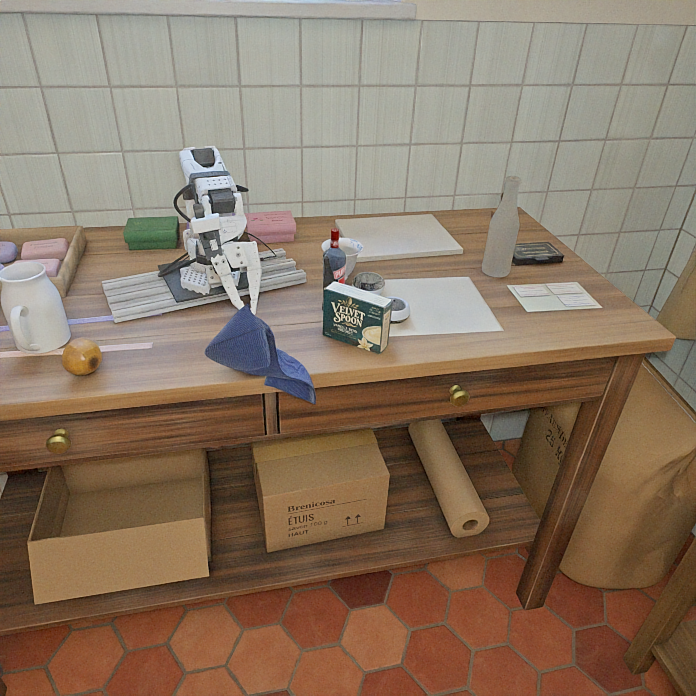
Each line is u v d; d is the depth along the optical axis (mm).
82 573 1212
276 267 1127
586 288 1139
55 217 1284
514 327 1010
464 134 1374
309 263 1185
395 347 946
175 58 1157
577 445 1195
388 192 1416
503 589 1559
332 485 1298
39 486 1515
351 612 1490
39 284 856
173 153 1259
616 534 1423
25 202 1253
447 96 1314
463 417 1804
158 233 1189
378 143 1343
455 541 1420
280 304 1046
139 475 1506
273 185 1346
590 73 1354
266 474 1314
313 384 892
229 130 1257
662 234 1668
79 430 884
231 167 1303
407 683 1350
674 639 1317
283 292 1083
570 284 1144
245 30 1155
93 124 1194
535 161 1452
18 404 802
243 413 933
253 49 1177
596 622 1492
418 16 1207
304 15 1140
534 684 1359
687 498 1367
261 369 854
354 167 1363
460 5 1212
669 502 1366
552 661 1405
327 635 1438
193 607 1486
